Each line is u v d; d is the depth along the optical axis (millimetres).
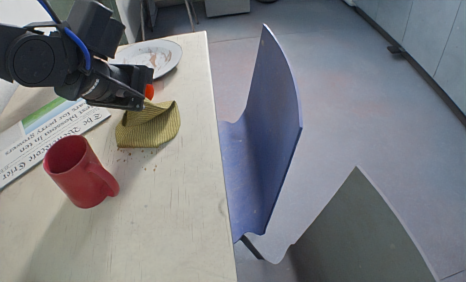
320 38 2207
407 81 1767
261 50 738
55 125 594
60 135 569
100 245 401
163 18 2727
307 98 1714
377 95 1689
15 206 456
